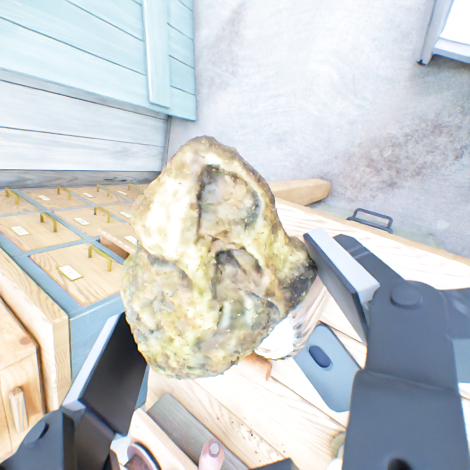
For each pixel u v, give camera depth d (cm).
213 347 7.1
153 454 40.2
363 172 88.8
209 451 29.6
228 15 104.3
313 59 90.3
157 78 97.9
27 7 63.8
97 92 81.1
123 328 9.5
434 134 76.4
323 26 86.6
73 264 52.7
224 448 40.4
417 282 5.1
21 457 5.9
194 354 7.2
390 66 78.8
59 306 39.7
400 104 79.4
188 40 111.3
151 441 39.7
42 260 51.8
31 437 6.0
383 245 22.6
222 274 7.4
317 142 95.2
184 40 109.3
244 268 7.4
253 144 109.8
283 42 94.7
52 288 44.9
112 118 109.7
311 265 8.5
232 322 7.1
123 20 85.2
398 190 84.2
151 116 127.1
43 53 67.8
